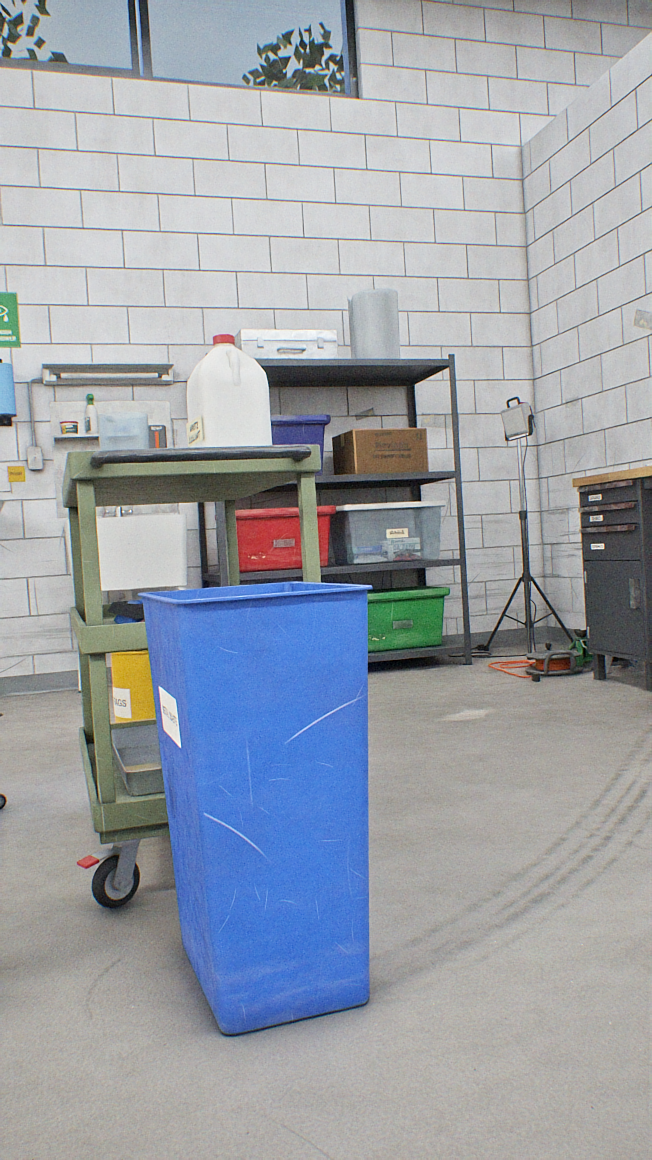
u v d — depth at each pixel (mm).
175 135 4861
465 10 5341
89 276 4741
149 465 1679
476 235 5380
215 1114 1064
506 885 1710
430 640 4804
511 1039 1185
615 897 1623
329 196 5114
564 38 5533
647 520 3620
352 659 1258
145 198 4819
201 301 4913
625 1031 1187
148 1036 1248
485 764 2636
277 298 5035
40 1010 1339
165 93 4842
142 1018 1298
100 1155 1004
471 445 5389
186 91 4875
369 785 2483
